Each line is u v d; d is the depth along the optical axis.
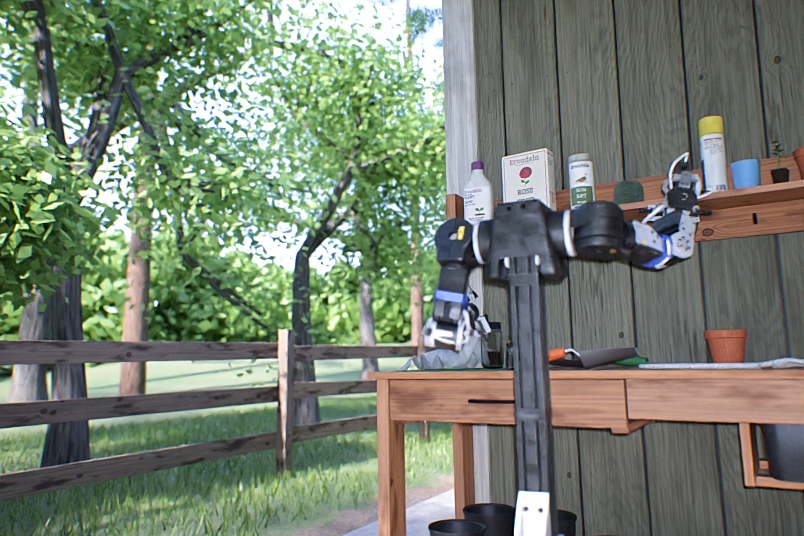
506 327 2.243
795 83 1.885
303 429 5.613
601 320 2.082
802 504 1.760
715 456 1.876
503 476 2.187
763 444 1.820
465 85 2.415
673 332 1.970
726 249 1.923
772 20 1.935
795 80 1.886
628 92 2.124
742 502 1.830
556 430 2.114
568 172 2.195
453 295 1.367
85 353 3.929
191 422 9.008
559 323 2.150
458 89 2.429
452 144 2.414
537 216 1.325
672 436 1.938
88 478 3.879
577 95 2.211
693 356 1.934
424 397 1.719
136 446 6.771
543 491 1.282
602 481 2.024
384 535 1.732
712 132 1.859
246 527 3.618
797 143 1.864
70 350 3.849
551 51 2.279
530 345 1.329
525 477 1.311
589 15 2.223
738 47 1.973
